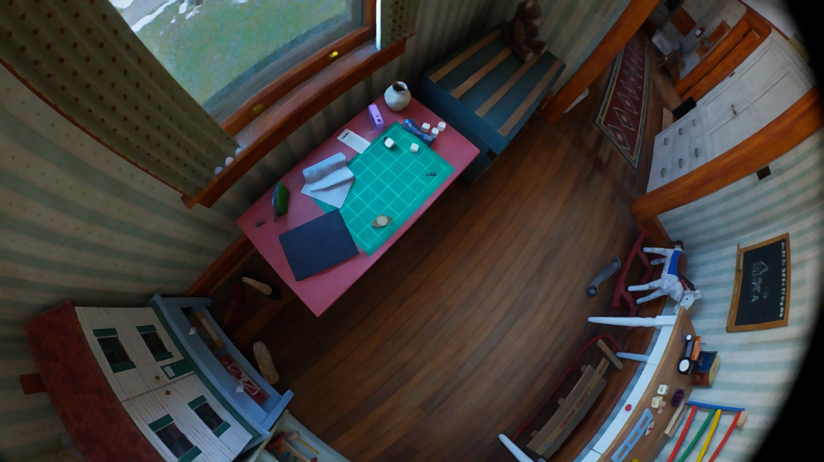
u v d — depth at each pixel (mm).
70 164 317
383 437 1055
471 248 1385
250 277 1195
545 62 1153
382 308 1289
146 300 847
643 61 2169
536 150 1584
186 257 933
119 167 450
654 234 1299
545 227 1420
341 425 1078
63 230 360
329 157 967
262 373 1124
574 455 768
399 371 1184
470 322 1262
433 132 976
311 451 950
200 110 517
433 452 1013
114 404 327
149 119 416
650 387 458
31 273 278
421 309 1287
